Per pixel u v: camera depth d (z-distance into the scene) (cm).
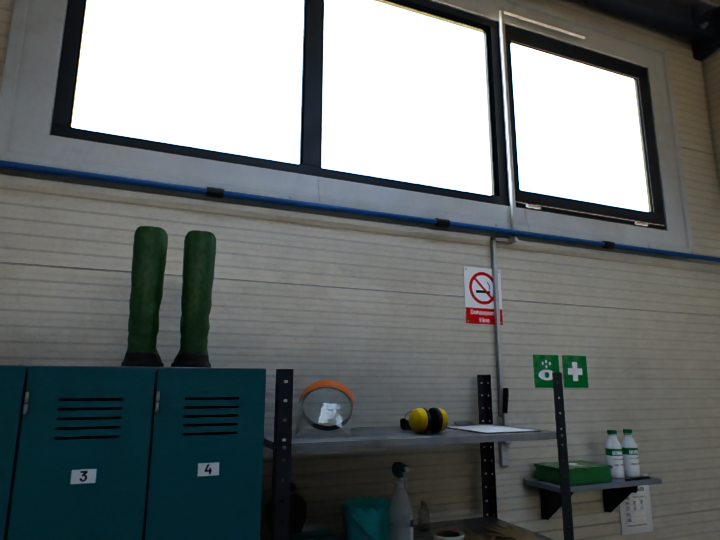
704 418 278.0
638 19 310.6
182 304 144.2
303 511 170.5
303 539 156.0
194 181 195.3
